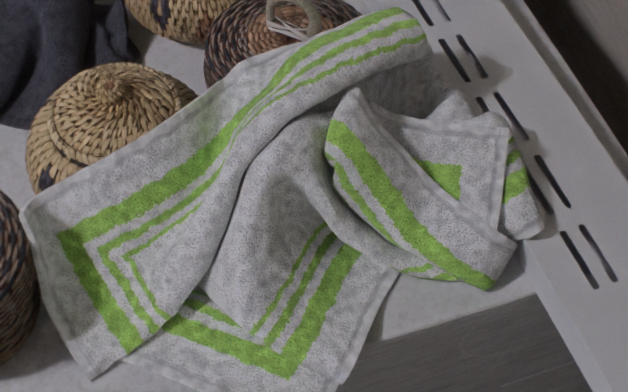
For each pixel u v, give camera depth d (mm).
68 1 931
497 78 920
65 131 765
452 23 961
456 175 819
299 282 783
